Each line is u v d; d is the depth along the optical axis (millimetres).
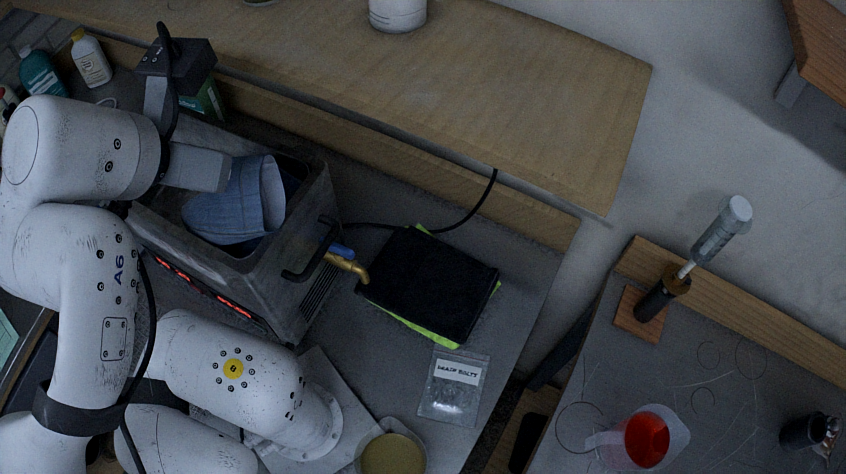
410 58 498
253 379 426
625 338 764
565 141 445
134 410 406
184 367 431
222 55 513
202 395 429
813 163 461
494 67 493
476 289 793
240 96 970
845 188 448
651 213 711
